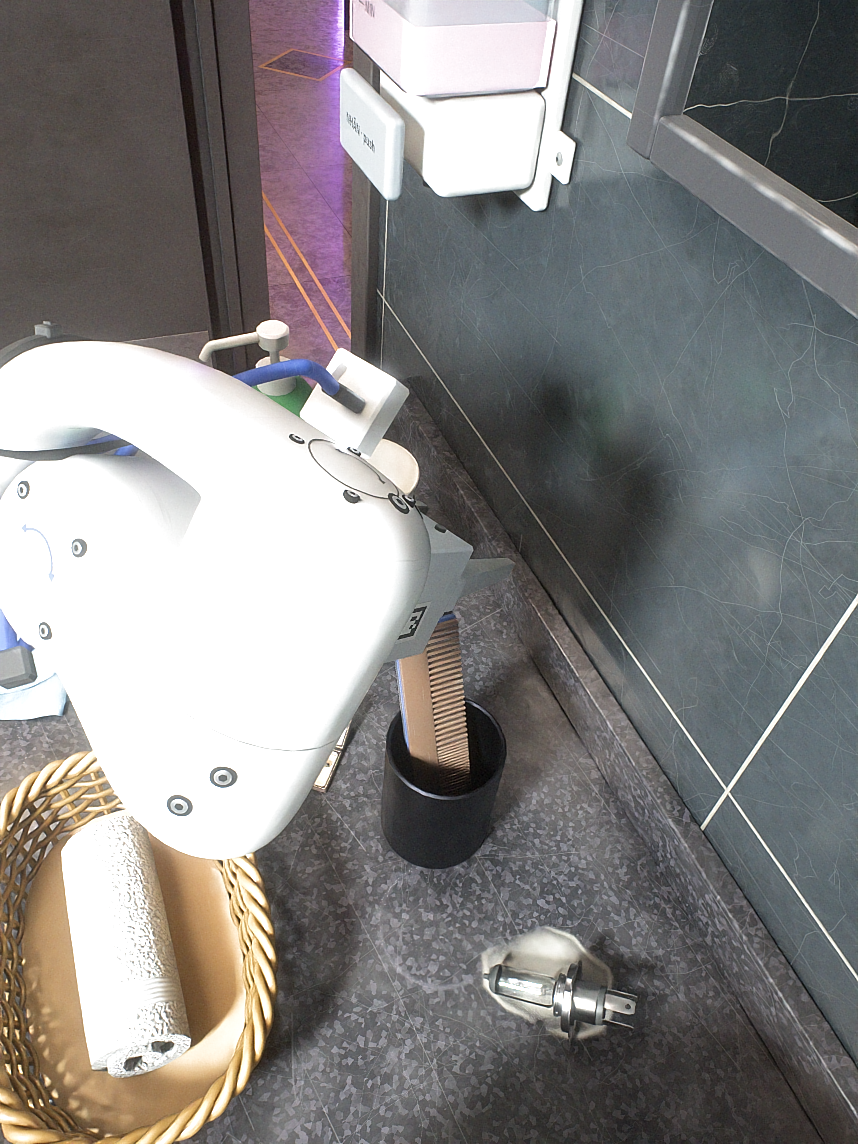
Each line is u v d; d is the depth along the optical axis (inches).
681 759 22.26
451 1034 20.21
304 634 9.51
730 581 18.67
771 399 16.24
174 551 11.65
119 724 10.68
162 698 10.14
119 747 10.64
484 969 21.26
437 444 31.96
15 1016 19.79
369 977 20.93
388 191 20.18
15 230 64.97
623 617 23.27
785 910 19.67
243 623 9.50
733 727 19.84
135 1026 17.77
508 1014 20.60
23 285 68.08
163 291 72.54
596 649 25.15
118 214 66.79
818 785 17.61
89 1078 18.76
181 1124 16.51
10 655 11.61
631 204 18.72
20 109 59.50
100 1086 18.67
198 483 9.36
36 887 21.46
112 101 61.14
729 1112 19.53
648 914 22.50
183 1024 18.40
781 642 17.61
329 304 101.07
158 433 9.38
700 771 21.57
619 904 22.62
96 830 20.57
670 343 18.62
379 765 24.89
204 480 9.29
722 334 17.05
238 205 71.71
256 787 10.49
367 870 22.74
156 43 59.57
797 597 16.86
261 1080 19.28
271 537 9.16
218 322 78.60
